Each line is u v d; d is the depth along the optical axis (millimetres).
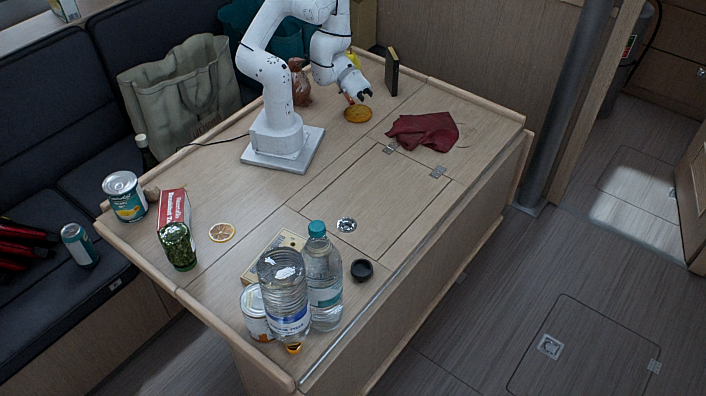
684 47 2596
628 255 2165
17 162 1724
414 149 1542
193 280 1230
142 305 1763
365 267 1234
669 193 2408
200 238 1315
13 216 1713
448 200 1402
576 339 1905
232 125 1622
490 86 2206
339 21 1420
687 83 2689
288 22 2074
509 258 2157
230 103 1964
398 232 1327
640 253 2171
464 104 1690
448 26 2160
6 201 1747
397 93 1732
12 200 1762
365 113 1638
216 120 1944
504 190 1750
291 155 1493
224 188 1435
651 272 2105
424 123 1614
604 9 1629
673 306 1996
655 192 2413
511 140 1596
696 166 2236
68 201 1778
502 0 1940
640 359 1848
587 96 1938
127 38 1856
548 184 2319
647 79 2810
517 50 2025
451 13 2113
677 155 2588
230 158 1518
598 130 2720
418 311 1553
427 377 1810
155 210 1381
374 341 1311
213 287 1215
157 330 1896
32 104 1682
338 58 1537
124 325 1735
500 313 1981
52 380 1579
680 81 2706
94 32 1762
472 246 1753
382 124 1621
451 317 1971
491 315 1976
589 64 1789
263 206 1389
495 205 1745
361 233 1325
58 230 1667
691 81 2670
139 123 1783
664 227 2268
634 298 2022
